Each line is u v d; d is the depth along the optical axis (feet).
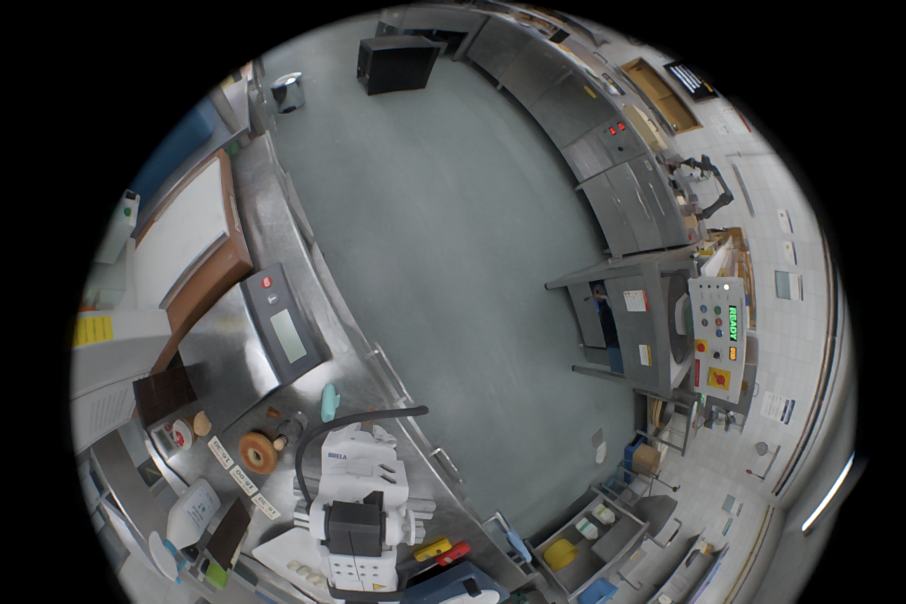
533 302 4.499
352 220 2.934
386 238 3.248
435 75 1.744
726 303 1.305
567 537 6.395
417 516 1.345
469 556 1.820
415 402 4.162
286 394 1.027
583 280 3.465
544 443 5.548
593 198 3.725
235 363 0.715
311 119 1.537
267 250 0.779
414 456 1.381
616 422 6.650
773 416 2.231
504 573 2.137
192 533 0.482
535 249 4.217
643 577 4.292
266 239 0.753
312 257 2.417
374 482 0.452
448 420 4.475
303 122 1.494
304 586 1.232
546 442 5.566
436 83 1.942
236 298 0.644
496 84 2.269
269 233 0.748
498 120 2.917
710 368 1.917
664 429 6.814
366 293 3.404
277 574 1.180
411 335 3.850
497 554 1.956
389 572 0.362
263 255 0.777
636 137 1.505
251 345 0.736
